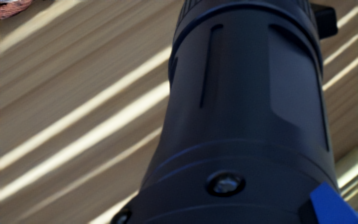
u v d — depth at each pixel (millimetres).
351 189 317
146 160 327
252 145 77
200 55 105
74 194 324
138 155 327
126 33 319
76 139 321
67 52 316
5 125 316
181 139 85
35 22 313
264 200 63
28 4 304
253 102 86
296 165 74
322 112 94
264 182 66
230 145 77
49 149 320
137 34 320
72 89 318
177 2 321
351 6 334
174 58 120
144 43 321
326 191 57
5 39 312
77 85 319
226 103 87
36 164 320
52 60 316
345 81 338
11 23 311
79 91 319
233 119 83
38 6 312
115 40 319
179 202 66
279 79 94
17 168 319
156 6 320
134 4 318
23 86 315
